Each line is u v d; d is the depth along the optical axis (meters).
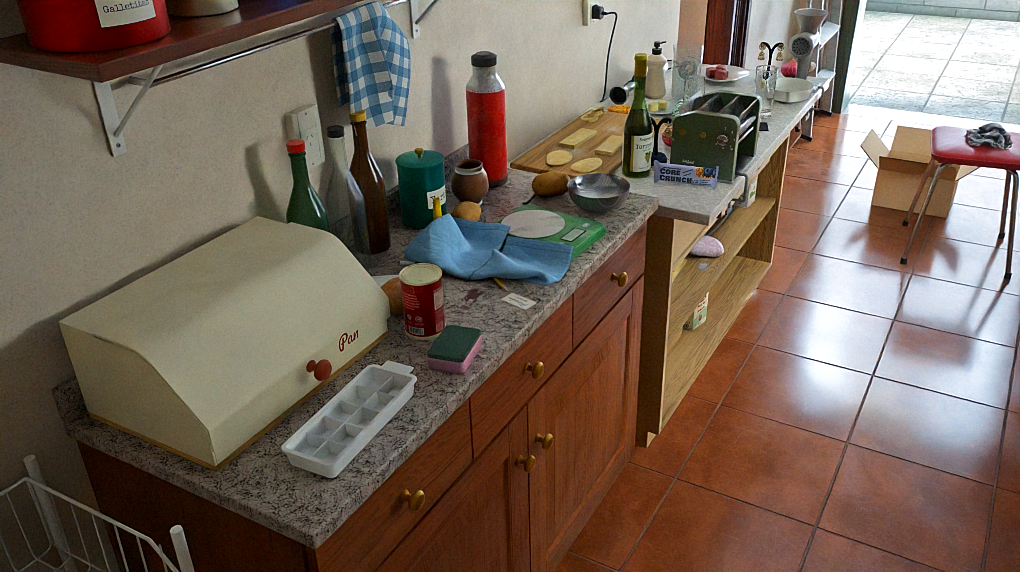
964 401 2.743
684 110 2.268
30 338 1.292
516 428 1.681
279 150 1.641
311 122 1.669
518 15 2.284
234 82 1.511
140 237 1.416
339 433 1.293
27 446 1.329
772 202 3.184
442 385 1.421
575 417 1.950
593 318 1.903
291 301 1.389
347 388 1.364
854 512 2.344
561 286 1.689
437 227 1.759
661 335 2.349
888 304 3.246
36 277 1.277
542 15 2.395
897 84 5.483
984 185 4.139
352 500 1.206
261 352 1.314
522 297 1.655
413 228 1.923
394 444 1.297
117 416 1.326
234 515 1.252
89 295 1.360
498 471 1.671
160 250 1.456
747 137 2.357
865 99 5.255
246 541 1.268
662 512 2.357
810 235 3.742
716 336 2.911
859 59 5.973
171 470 1.263
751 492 2.416
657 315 2.327
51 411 1.350
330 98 1.730
